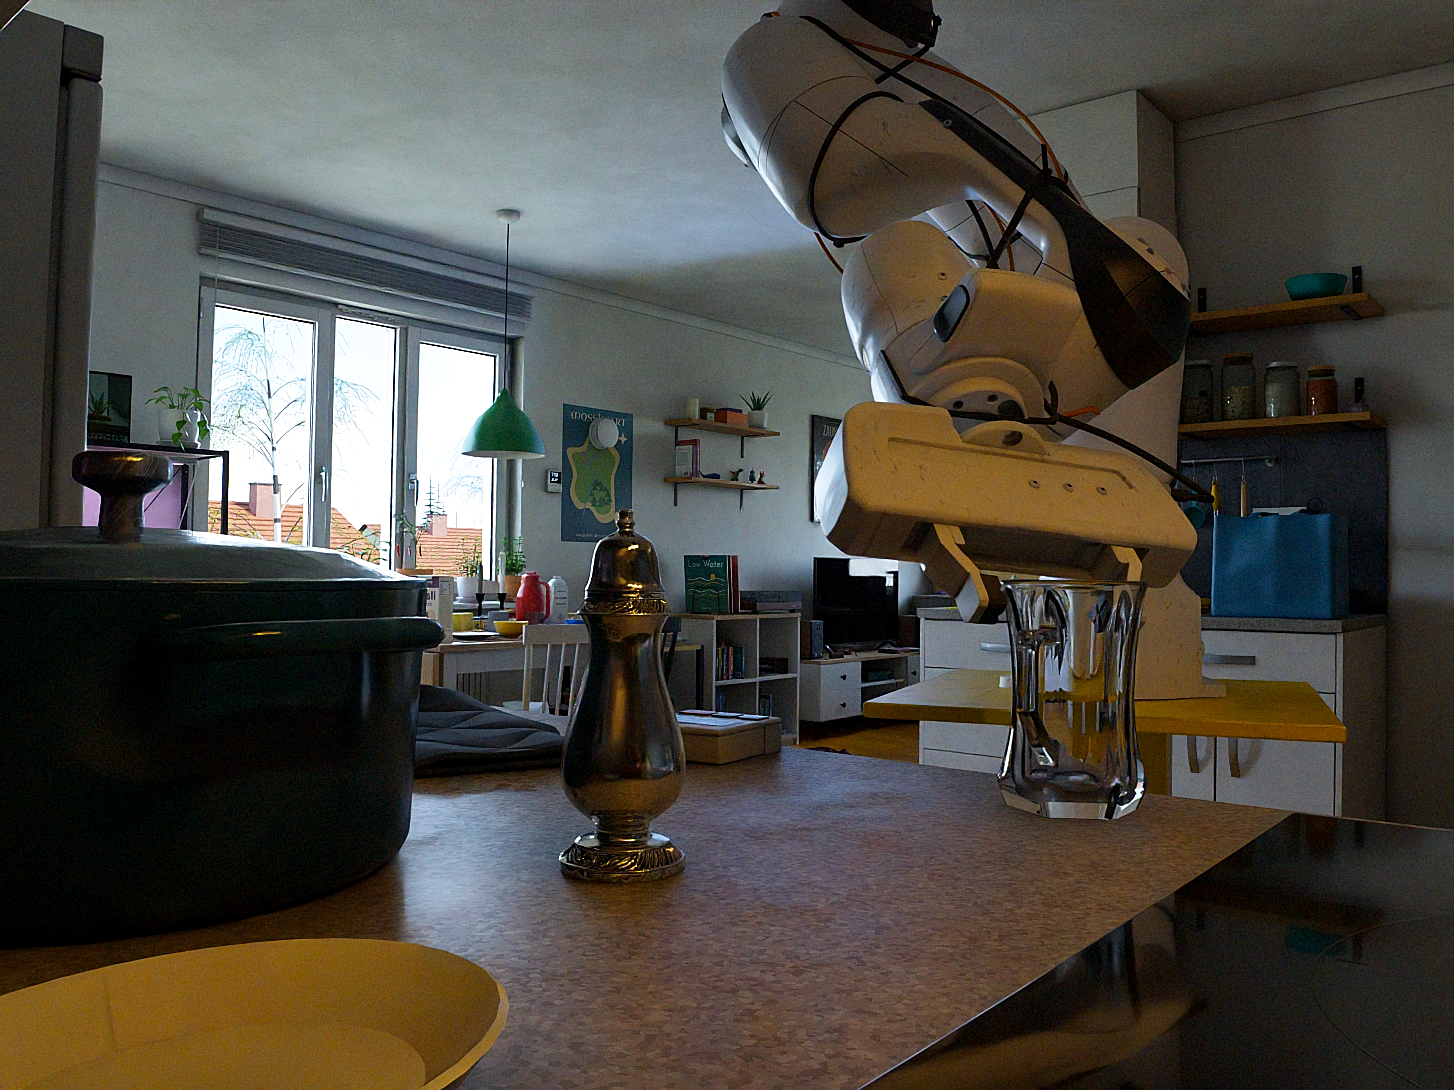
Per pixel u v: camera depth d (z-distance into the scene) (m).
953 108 0.765
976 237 0.968
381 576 0.391
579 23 2.982
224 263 4.377
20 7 0.841
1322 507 3.134
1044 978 0.280
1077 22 2.932
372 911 0.349
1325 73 3.179
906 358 0.623
